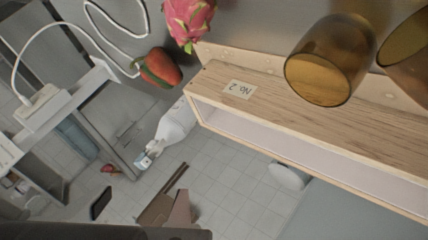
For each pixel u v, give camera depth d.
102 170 2.717
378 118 0.415
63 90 0.913
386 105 0.423
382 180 0.446
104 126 2.340
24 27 1.793
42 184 2.766
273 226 2.079
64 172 2.882
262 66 0.525
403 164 0.367
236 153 2.559
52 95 0.899
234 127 0.587
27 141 0.900
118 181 2.768
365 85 0.421
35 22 1.826
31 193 2.717
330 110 0.445
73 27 0.944
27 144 0.902
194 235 0.145
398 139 0.388
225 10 0.487
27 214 2.698
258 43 0.495
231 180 2.409
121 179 2.772
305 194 1.699
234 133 0.578
